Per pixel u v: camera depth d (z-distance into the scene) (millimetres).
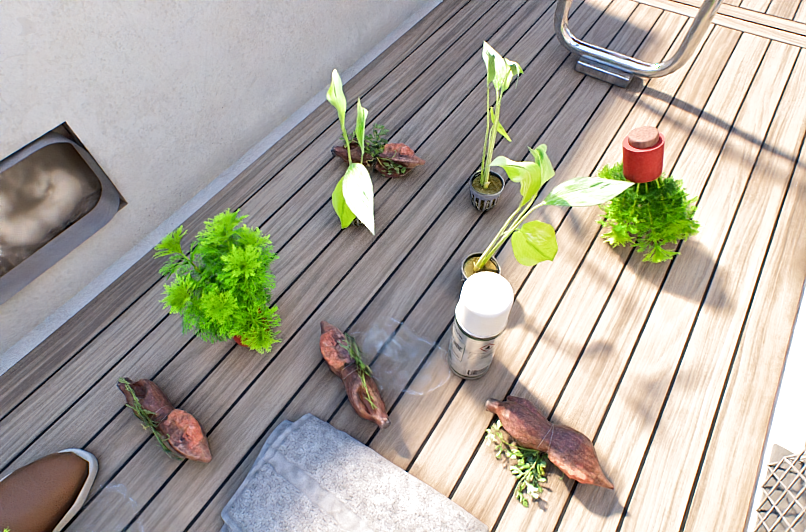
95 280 653
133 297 631
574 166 761
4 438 533
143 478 509
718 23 981
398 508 462
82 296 639
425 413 546
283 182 744
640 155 565
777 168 756
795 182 739
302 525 456
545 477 508
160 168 660
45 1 462
